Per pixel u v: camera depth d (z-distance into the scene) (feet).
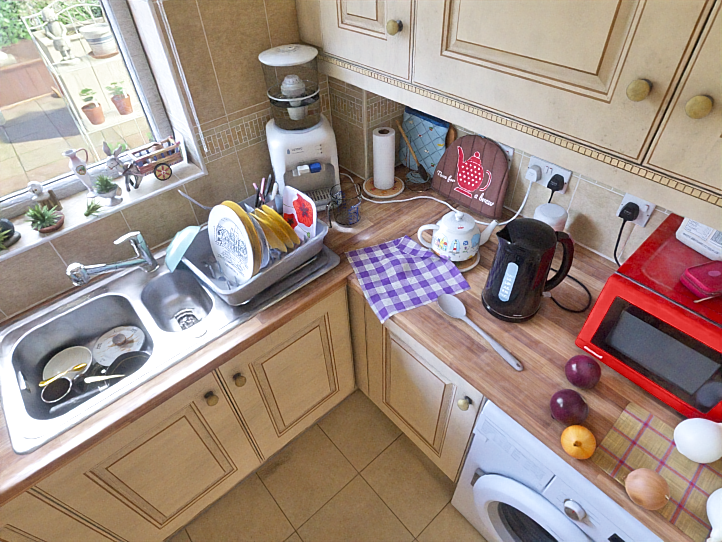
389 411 5.668
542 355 3.576
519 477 3.697
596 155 2.693
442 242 4.240
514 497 3.614
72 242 4.200
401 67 3.586
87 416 3.315
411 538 5.185
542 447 3.217
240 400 4.414
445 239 4.213
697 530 2.568
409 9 3.228
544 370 3.469
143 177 4.770
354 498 5.554
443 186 5.277
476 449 4.071
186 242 4.211
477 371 3.491
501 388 3.367
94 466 3.505
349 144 5.608
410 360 4.418
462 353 3.626
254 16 4.260
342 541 5.192
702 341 2.695
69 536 3.720
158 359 3.721
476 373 3.477
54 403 3.701
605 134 2.579
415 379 4.552
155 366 3.667
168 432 3.914
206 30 4.026
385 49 3.623
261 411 4.794
